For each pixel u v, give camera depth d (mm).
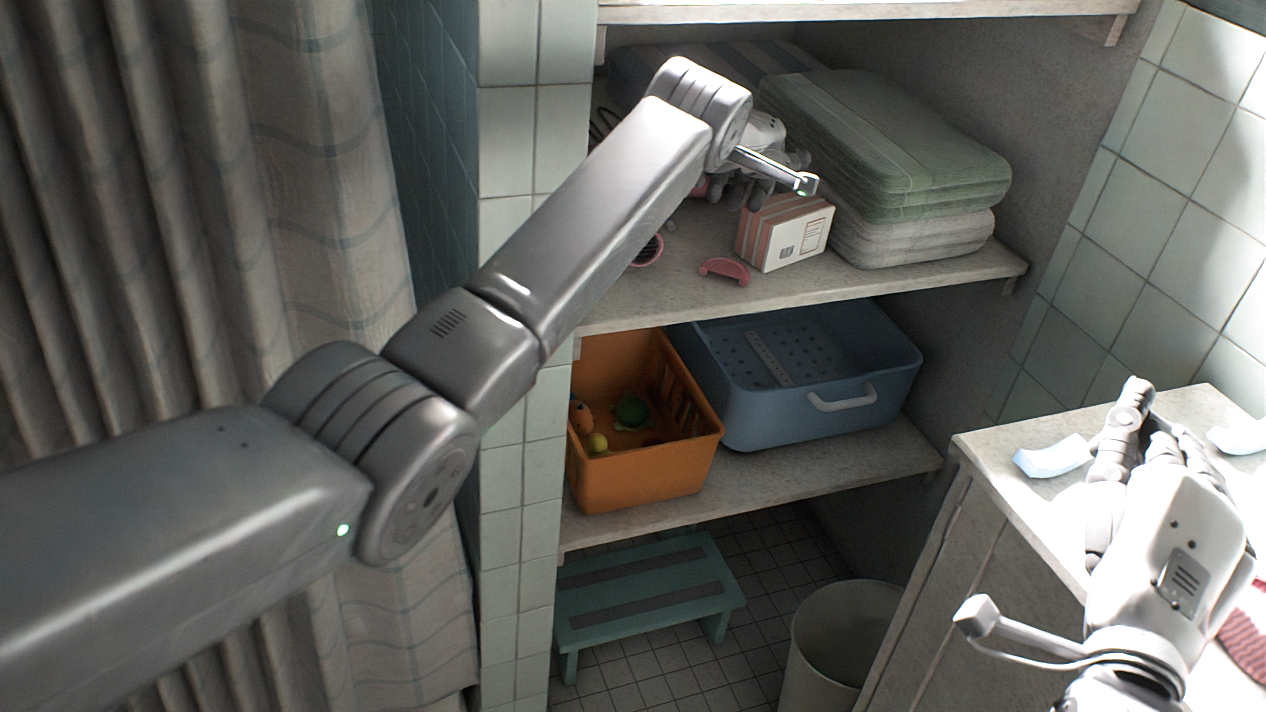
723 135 793
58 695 346
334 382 551
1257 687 701
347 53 747
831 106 1287
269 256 842
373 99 824
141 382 865
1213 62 985
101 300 806
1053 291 1239
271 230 846
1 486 363
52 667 333
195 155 768
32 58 695
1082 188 1170
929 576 993
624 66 1512
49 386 824
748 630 1702
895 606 1486
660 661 1632
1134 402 713
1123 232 1122
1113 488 680
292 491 446
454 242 1035
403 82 1241
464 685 1374
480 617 1268
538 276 672
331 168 784
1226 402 990
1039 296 1264
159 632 387
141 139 698
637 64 1519
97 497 381
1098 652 620
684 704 1570
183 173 772
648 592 1584
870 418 1490
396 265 913
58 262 730
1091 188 1157
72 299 745
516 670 1376
